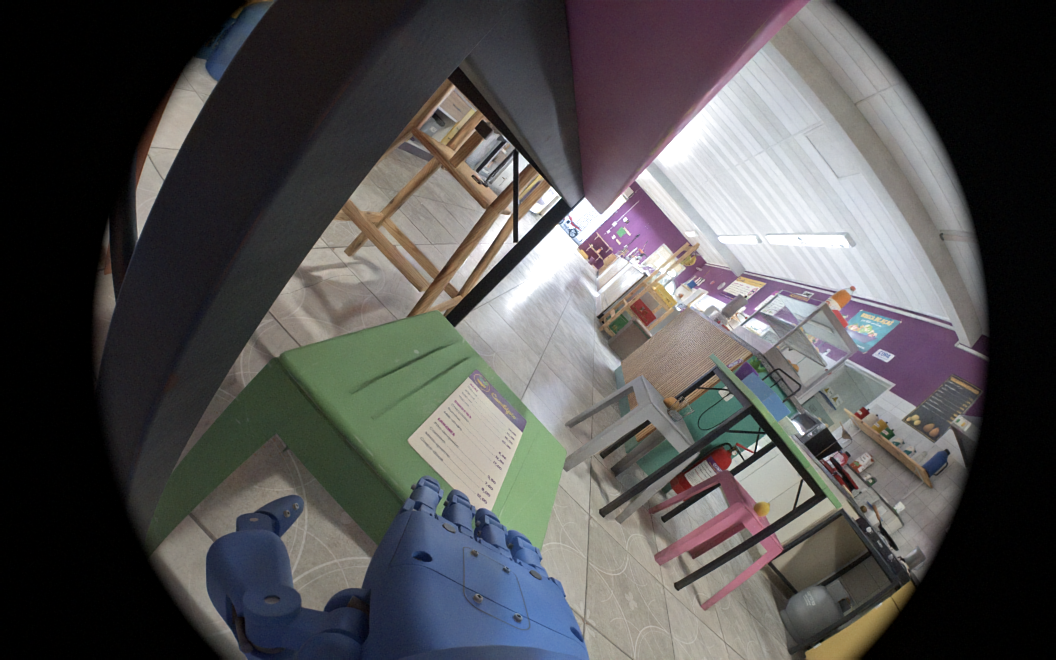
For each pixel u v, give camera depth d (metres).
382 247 0.949
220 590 0.089
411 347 0.460
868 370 4.143
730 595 1.996
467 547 0.136
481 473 0.397
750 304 8.147
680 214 11.628
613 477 1.912
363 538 0.723
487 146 4.563
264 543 0.110
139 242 0.069
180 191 0.065
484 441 0.441
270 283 0.086
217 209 0.065
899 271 3.960
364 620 0.093
